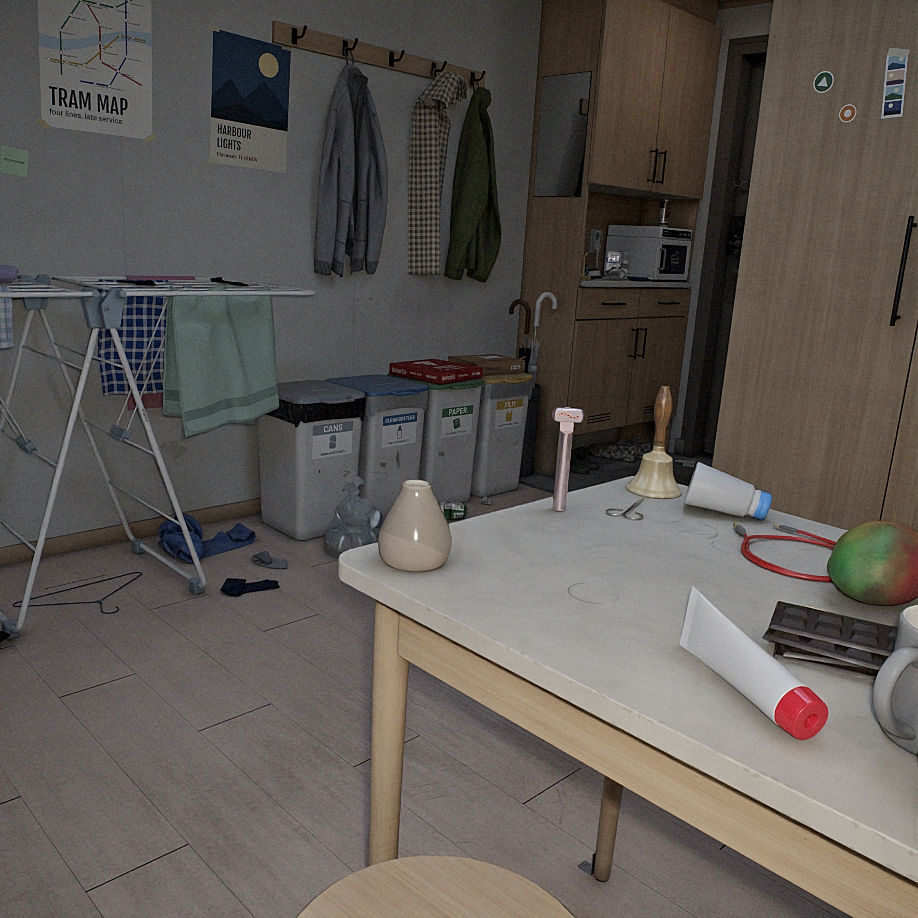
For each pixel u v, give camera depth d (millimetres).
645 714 654
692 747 624
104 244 2630
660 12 3728
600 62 3531
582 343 3865
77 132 2499
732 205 4308
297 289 2570
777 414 2351
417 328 3623
